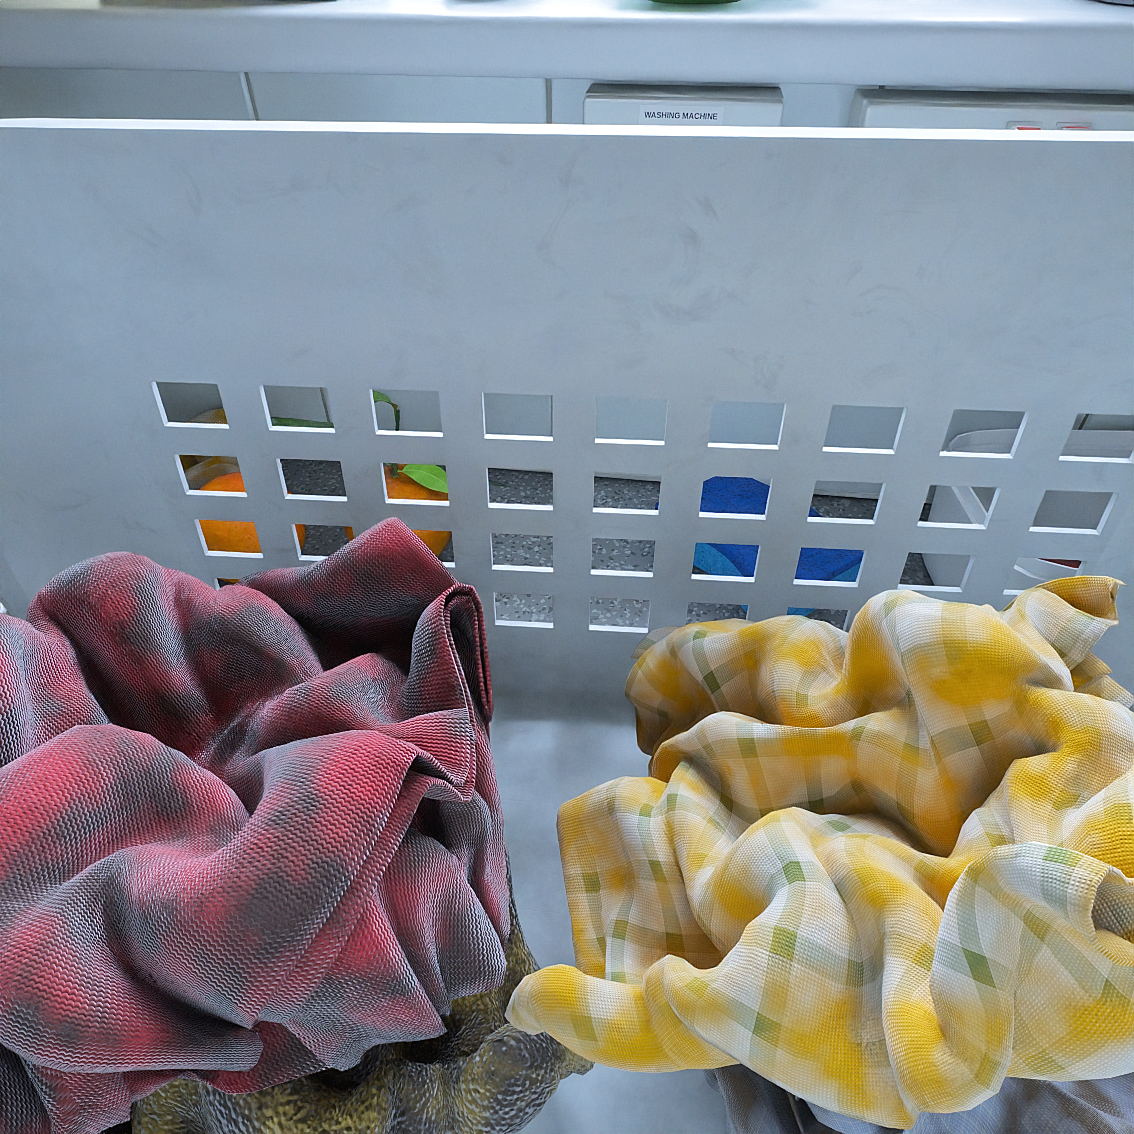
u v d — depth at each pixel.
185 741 0.205
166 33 0.349
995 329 0.251
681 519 0.302
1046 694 0.163
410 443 0.292
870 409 0.442
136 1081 0.161
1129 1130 0.171
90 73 0.386
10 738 0.171
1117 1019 0.127
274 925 0.146
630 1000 0.175
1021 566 0.339
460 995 0.171
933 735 0.174
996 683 0.165
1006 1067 0.124
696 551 0.427
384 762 0.163
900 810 0.185
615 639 0.339
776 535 0.302
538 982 0.180
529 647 0.346
